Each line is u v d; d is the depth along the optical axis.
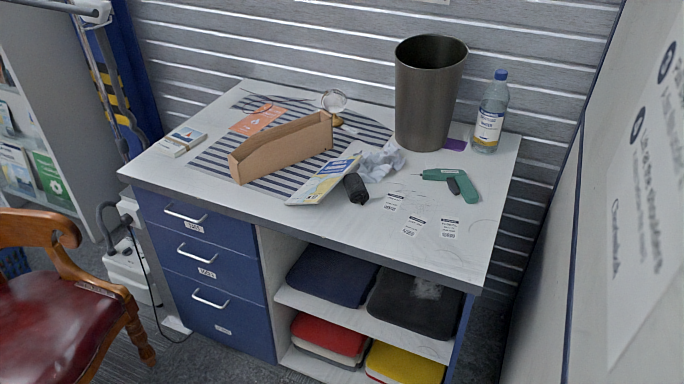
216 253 1.449
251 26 1.713
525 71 1.405
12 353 1.358
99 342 1.483
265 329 1.610
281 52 1.726
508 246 1.824
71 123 2.078
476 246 1.127
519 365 1.258
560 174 1.497
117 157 2.371
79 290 1.571
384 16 1.484
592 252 0.772
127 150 1.672
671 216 0.466
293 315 1.754
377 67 1.600
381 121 1.593
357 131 1.534
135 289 2.008
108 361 1.874
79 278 1.614
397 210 1.231
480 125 1.381
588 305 0.703
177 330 1.982
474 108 1.543
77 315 1.474
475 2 1.349
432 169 1.334
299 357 1.768
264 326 1.600
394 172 1.363
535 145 1.531
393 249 1.119
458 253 1.109
